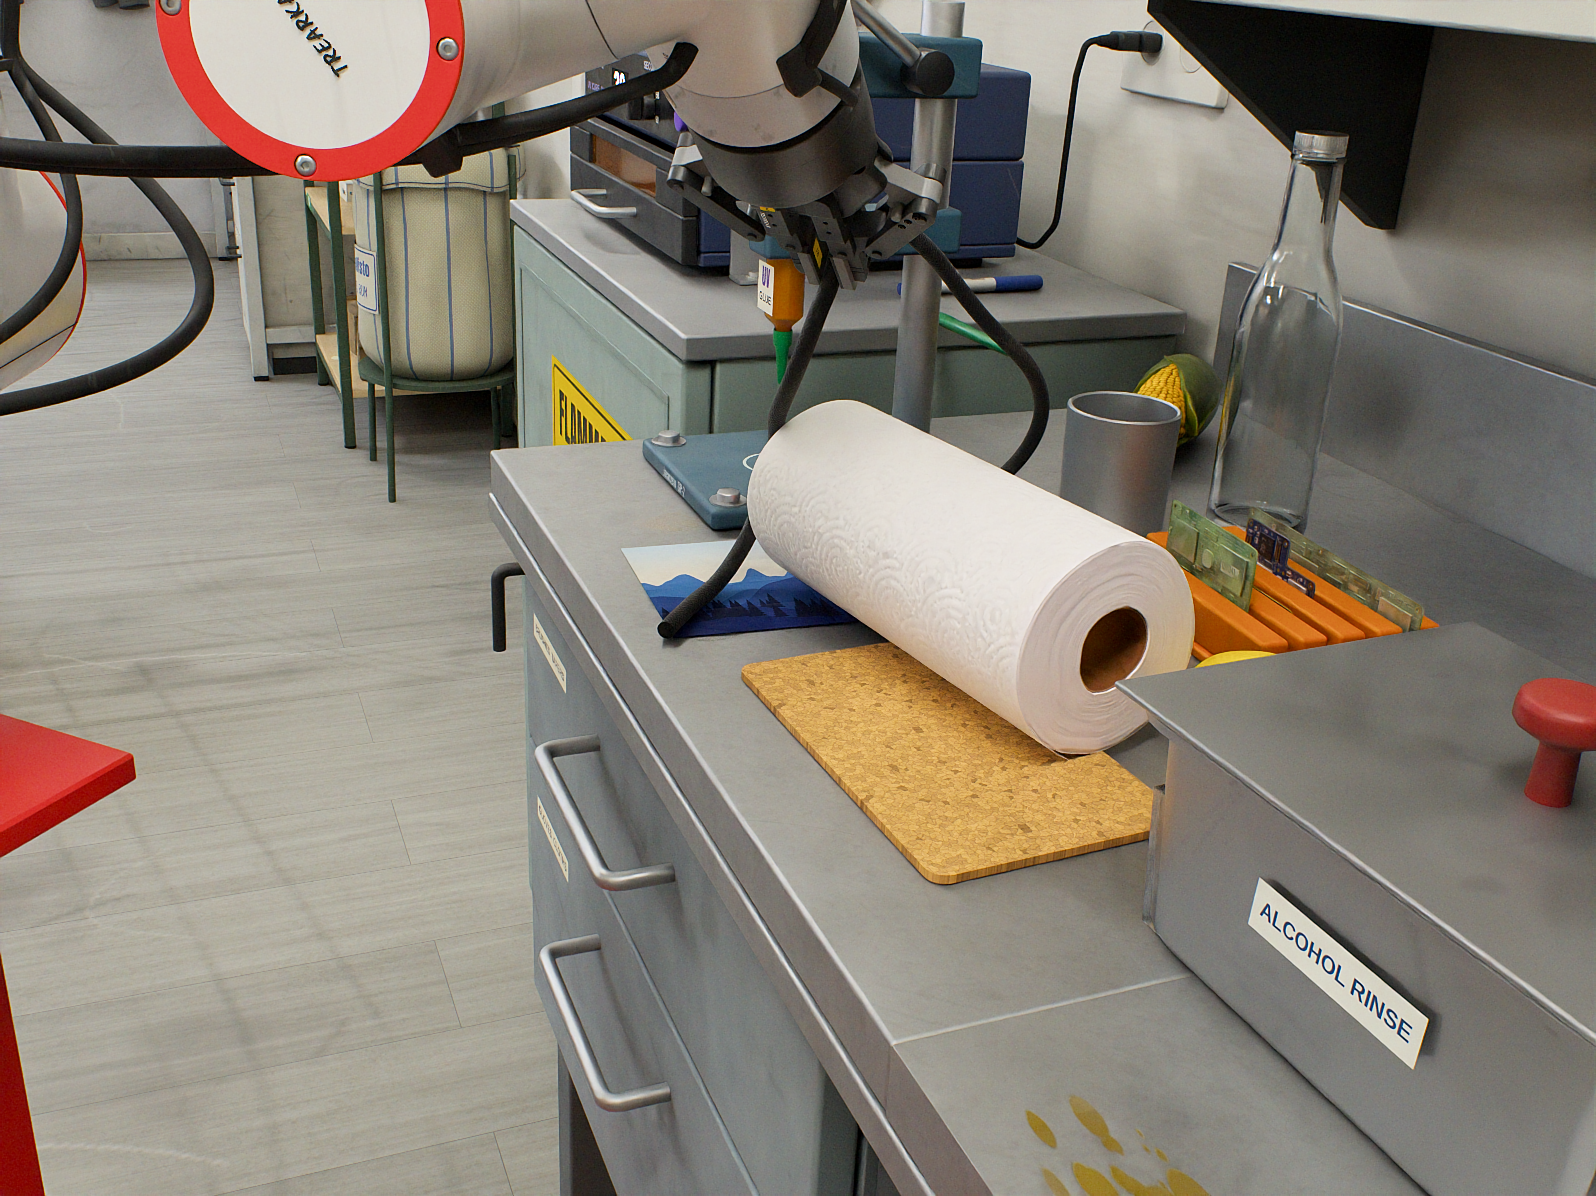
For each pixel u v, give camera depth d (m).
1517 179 1.011
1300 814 0.477
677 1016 0.800
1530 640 0.855
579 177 1.584
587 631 0.859
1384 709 0.546
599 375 1.379
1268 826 0.506
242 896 2.047
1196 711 0.538
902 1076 0.514
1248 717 0.535
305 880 2.087
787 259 0.962
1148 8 0.992
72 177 0.583
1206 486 1.070
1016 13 1.557
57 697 2.523
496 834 2.213
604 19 0.520
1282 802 0.484
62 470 3.499
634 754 0.787
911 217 0.691
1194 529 0.838
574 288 1.429
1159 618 0.692
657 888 0.810
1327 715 0.540
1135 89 1.369
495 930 2.005
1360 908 0.471
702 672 0.769
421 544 3.199
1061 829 0.641
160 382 4.160
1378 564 0.950
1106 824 0.647
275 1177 1.601
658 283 1.297
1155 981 0.559
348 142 0.421
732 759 0.691
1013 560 0.674
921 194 0.686
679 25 0.532
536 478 1.019
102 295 5.012
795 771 0.684
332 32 0.410
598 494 0.997
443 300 3.277
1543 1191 0.422
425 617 2.873
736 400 1.180
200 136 5.457
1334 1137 0.489
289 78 0.415
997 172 1.382
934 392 1.241
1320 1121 0.496
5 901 2.012
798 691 0.745
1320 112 1.051
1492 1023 0.429
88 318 4.737
